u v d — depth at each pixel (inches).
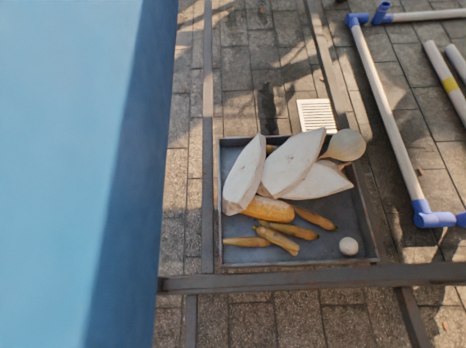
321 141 22.43
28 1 5.13
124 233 9.44
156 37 15.06
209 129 29.65
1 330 4.33
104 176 8.00
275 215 22.87
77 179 6.52
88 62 7.25
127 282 9.58
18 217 4.66
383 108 36.40
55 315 5.59
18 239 4.65
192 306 21.90
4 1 4.59
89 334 6.92
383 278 13.24
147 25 13.27
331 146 24.63
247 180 22.87
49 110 5.56
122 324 9.04
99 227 7.58
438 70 40.05
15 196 4.61
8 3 4.67
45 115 5.43
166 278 21.87
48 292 5.39
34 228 5.03
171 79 19.24
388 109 36.09
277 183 22.85
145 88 12.60
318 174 22.55
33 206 5.02
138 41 11.73
